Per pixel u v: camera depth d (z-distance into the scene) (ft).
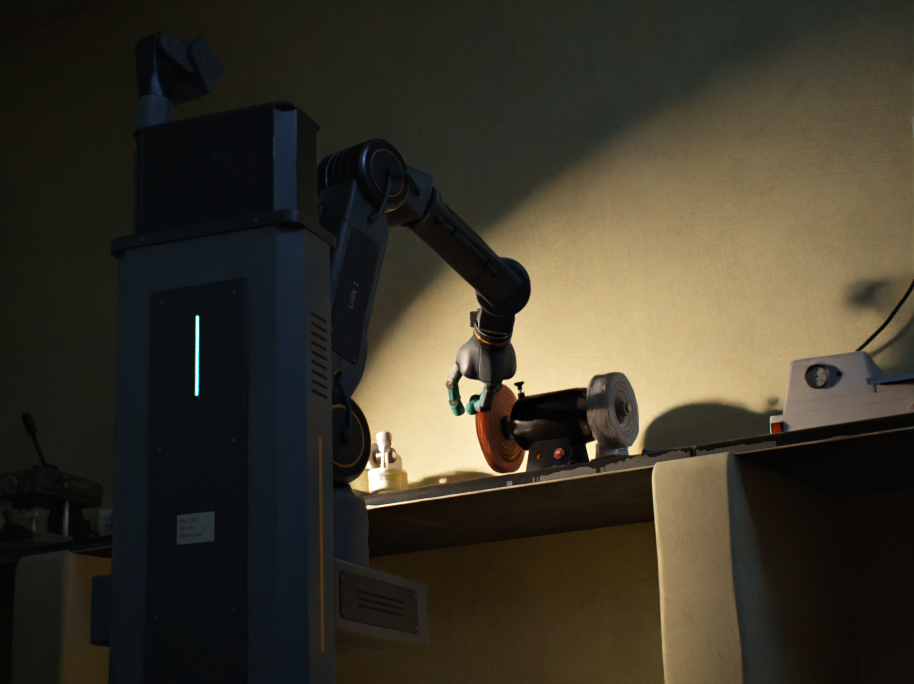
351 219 7.023
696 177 9.181
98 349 11.442
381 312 10.173
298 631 5.558
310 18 11.027
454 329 9.849
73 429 11.406
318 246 6.064
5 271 12.140
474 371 8.158
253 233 5.947
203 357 5.885
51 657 9.064
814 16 8.999
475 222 9.934
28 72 12.483
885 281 8.456
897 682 7.987
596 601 8.955
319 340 5.965
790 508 7.667
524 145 9.860
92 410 11.346
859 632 8.140
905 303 8.373
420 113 10.343
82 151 11.966
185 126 6.232
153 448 5.867
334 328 6.774
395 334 10.079
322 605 5.701
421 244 10.119
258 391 5.780
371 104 10.577
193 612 5.650
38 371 11.721
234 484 5.715
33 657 9.138
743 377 8.769
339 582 5.963
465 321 9.818
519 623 9.183
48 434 11.529
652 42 9.527
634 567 8.876
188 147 6.203
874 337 8.347
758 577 7.166
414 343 9.986
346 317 6.856
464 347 8.191
